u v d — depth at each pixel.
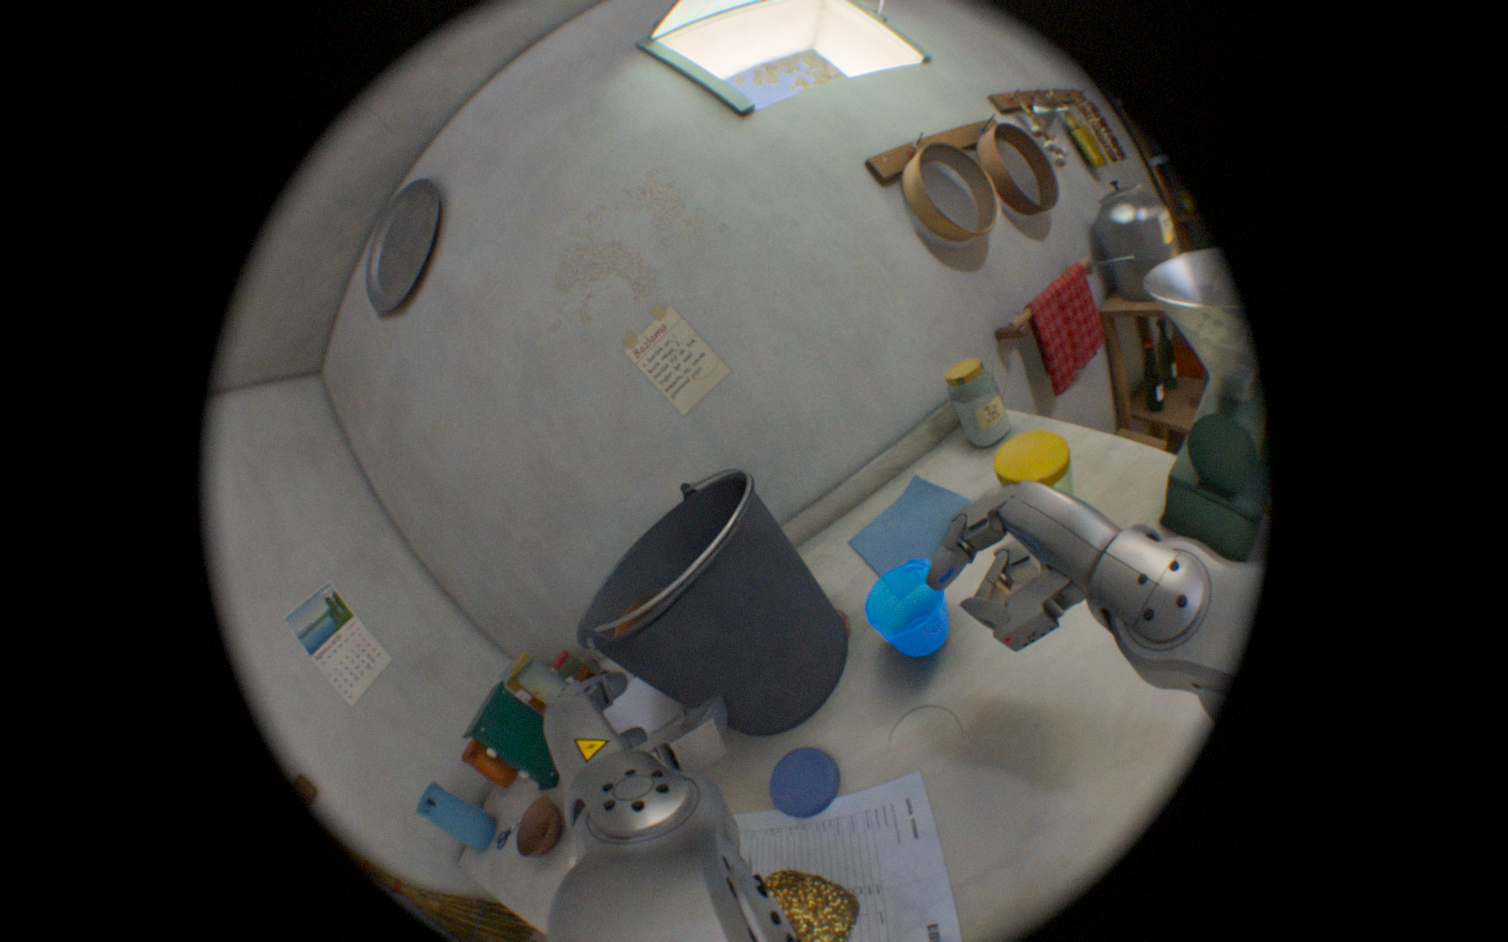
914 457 0.604
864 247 0.489
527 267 0.495
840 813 0.189
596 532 0.693
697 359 0.569
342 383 0.539
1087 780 0.066
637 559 0.485
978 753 0.159
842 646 0.364
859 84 0.327
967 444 0.516
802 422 0.608
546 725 0.122
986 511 0.167
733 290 0.527
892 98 0.334
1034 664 0.182
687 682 0.266
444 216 0.416
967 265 0.480
